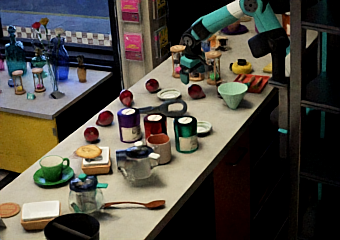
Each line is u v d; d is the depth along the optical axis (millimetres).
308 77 2629
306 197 3895
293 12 2131
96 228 1970
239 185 2811
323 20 2121
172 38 4269
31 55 4818
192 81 3091
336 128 2613
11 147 4162
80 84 4258
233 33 3631
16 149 4150
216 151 2506
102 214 2184
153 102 2917
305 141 2539
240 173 2801
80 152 2429
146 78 3155
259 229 3483
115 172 2417
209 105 2856
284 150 2415
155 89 2982
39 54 4352
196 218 2607
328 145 2498
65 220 2001
